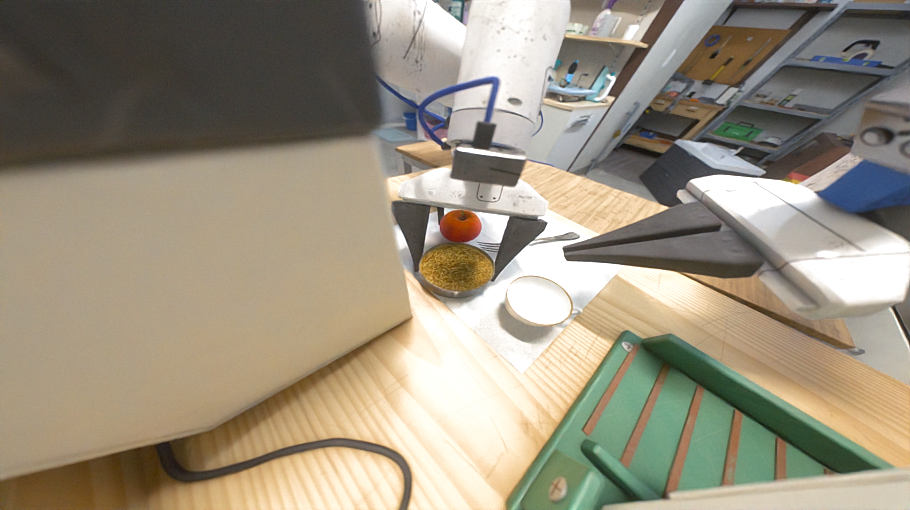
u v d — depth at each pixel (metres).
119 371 0.071
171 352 0.078
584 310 0.266
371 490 0.144
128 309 0.058
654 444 0.169
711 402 0.196
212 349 0.089
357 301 0.130
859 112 2.285
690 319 0.273
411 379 0.193
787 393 0.219
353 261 0.098
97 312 0.054
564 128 1.546
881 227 0.116
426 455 0.159
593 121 1.743
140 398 0.086
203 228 0.053
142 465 0.140
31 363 0.054
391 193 0.412
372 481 0.147
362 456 0.155
